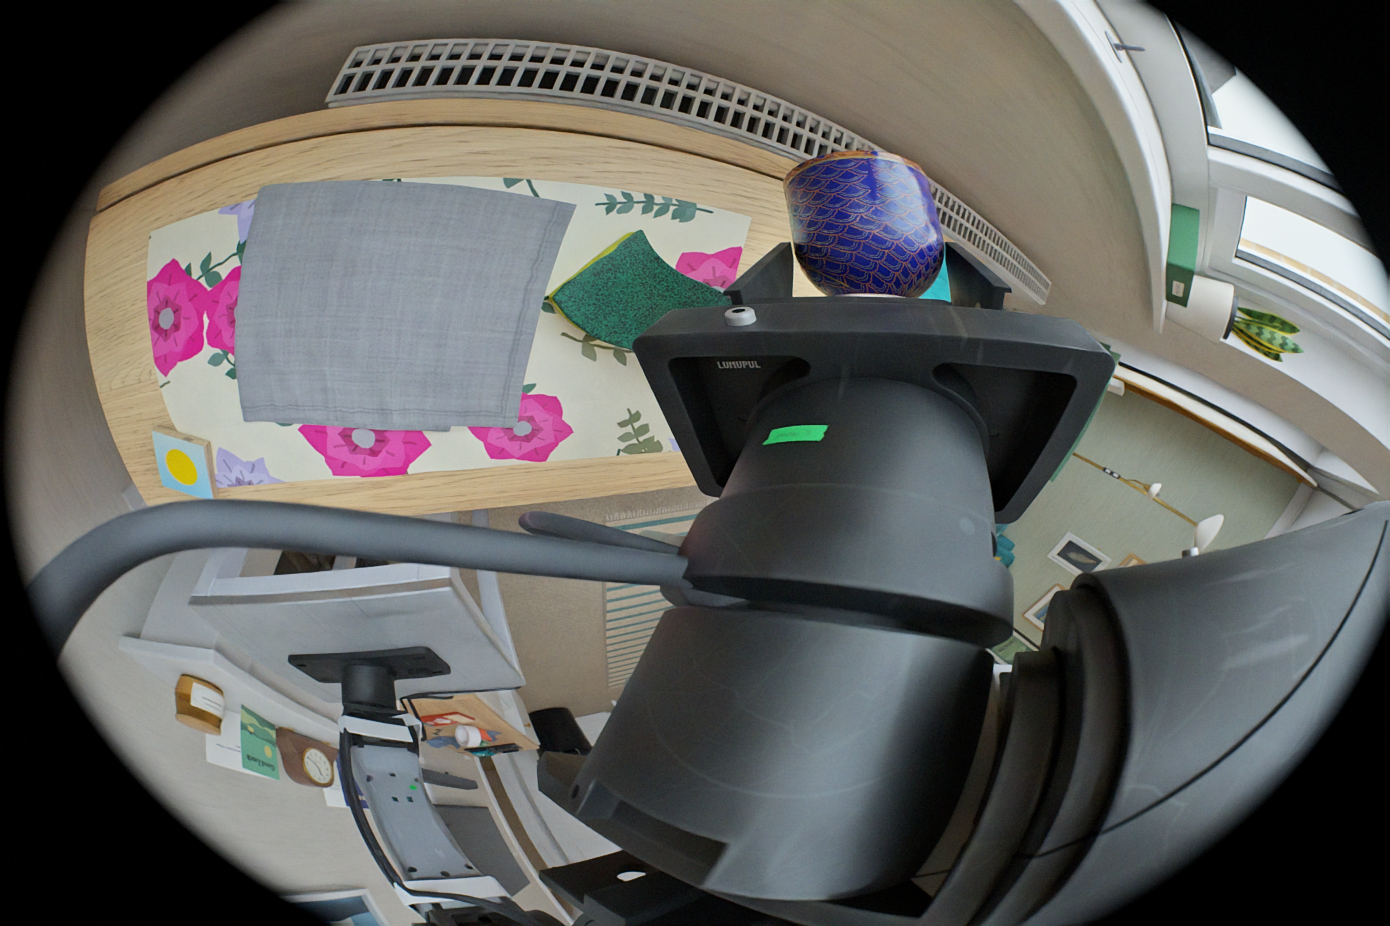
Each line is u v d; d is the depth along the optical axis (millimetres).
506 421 226
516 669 393
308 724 254
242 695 168
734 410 112
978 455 63
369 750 139
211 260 70
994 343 57
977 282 86
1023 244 444
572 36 106
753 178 198
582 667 1904
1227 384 492
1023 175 223
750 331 73
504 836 797
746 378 100
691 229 206
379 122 82
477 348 189
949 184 324
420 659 276
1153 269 221
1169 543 1235
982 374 75
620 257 178
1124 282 371
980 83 104
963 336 58
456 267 156
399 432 194
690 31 108
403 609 247
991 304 77
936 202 311
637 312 201
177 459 98
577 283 178
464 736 891
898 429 60
